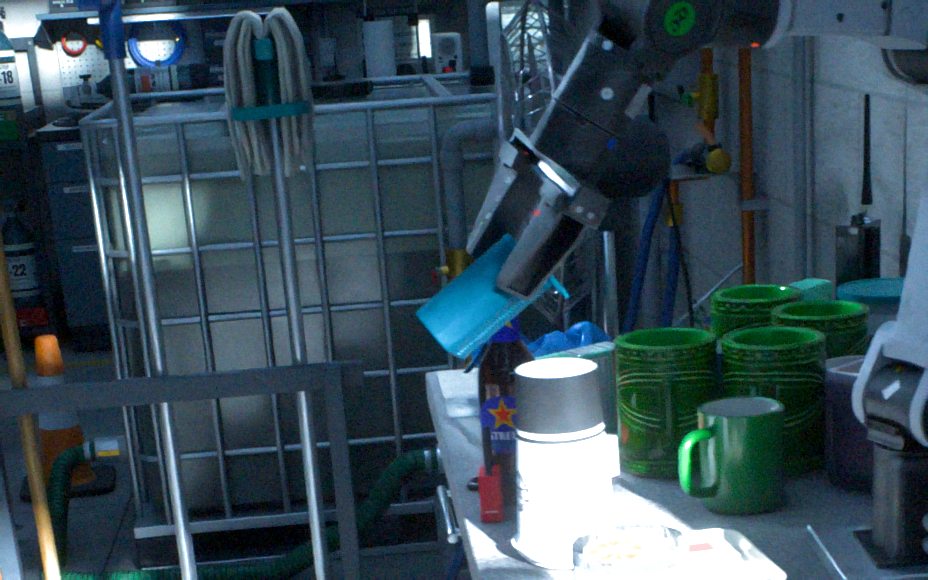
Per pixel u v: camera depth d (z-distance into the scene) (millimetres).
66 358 7049
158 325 2742
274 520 4359
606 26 1237
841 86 2445
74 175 6875
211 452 4304
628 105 1219
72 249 6968
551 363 1501
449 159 3899
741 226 2967
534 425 1461
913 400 1377
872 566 1416
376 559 4402
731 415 1656
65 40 7334
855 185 2424
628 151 2409
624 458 1765
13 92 7218
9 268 7191
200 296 4155
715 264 3404
